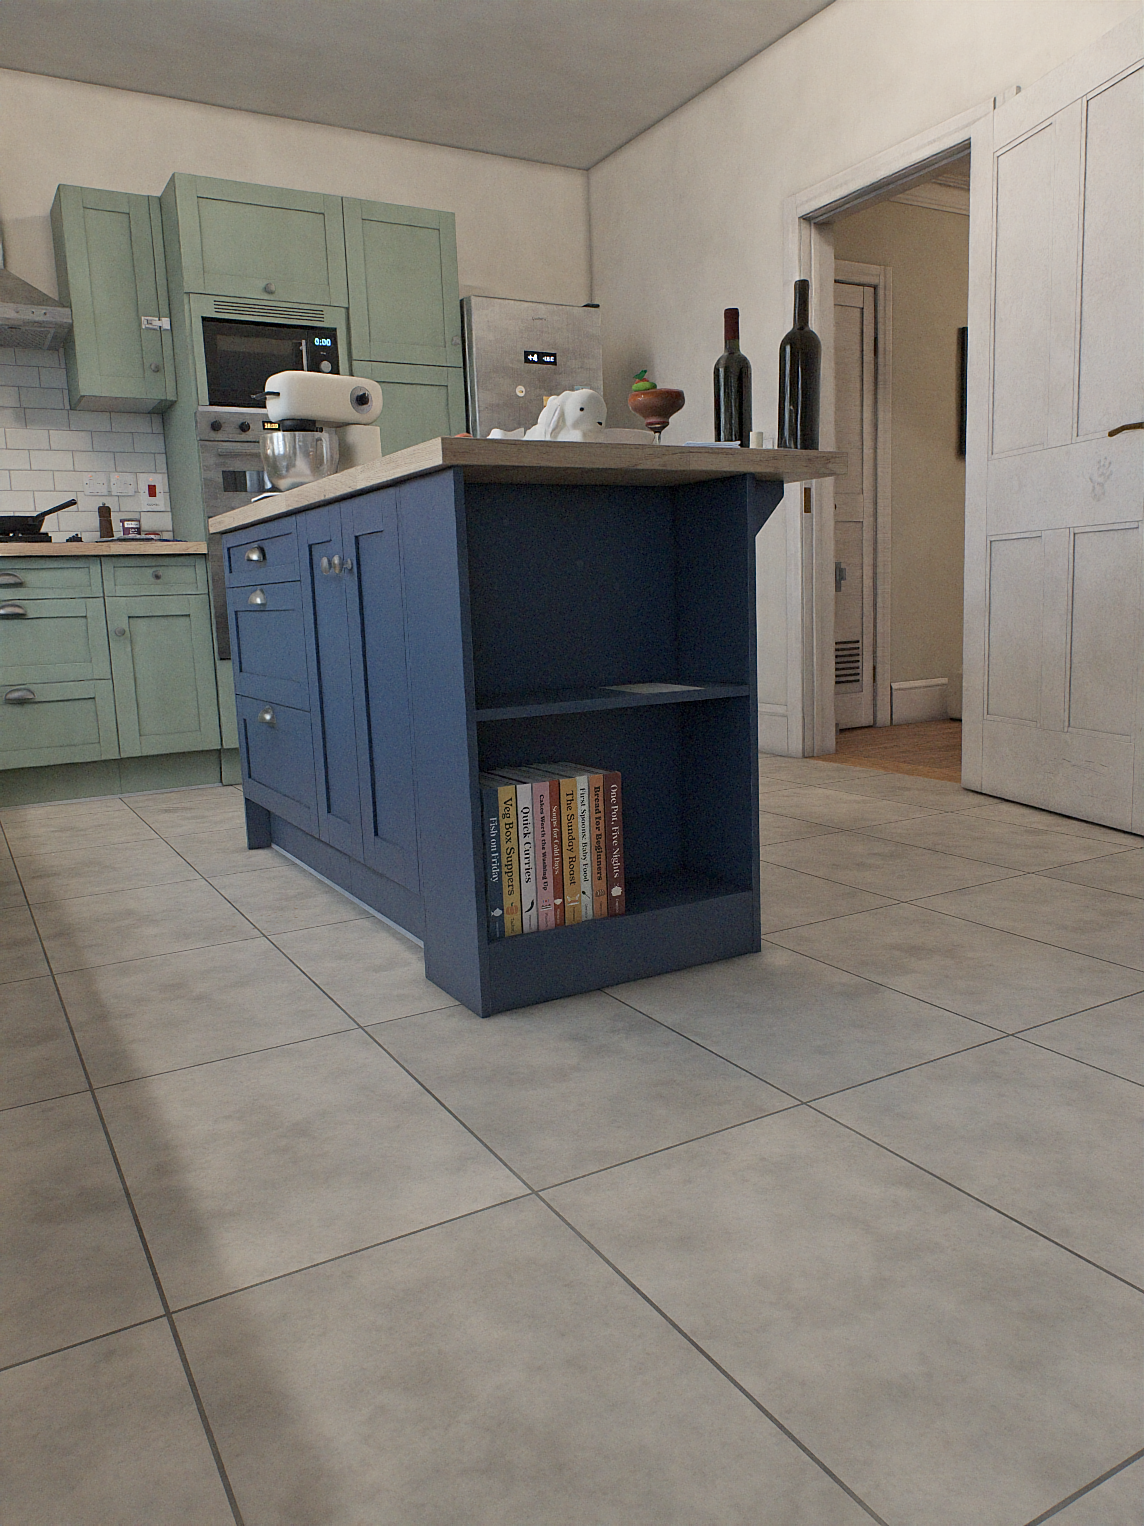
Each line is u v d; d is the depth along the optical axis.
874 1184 1.269
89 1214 1.270
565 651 2.066
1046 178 3.036
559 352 4.596
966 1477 0.851
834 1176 1.290
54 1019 1.884
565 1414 0.932
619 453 1.798
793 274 4.157
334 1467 0.885
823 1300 1.067
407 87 4.380
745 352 4.465
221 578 4.091
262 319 4.087
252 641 2.880
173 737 4.112
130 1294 1.118
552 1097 1.519
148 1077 1.635
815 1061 1.602
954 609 5.459
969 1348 0.993
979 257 3.328
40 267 4.240
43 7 3.708
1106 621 2.940
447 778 1.828
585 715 2.103
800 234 4.124
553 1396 0.953
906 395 5.148
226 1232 1.222
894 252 5.017
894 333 5.070
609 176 5.159
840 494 5.020
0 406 4.223
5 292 3.842
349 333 4.265
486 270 5.123
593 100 4.558
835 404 4.957
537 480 1.942
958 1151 1.335
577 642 2.076
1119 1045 1.618
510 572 1.992
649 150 4.873
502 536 1.977
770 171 4.229
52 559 3.848
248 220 4.029
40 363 4.271
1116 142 2.784
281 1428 0.929
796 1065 1.591
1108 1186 1.247
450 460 1.657
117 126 4.315
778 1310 1.055
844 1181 1.278
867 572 5.152
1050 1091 1.482
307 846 2.848
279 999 1.937
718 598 2.061
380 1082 1.588
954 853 2.787
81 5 3.704
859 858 2.772
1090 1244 1.141
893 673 5.305
